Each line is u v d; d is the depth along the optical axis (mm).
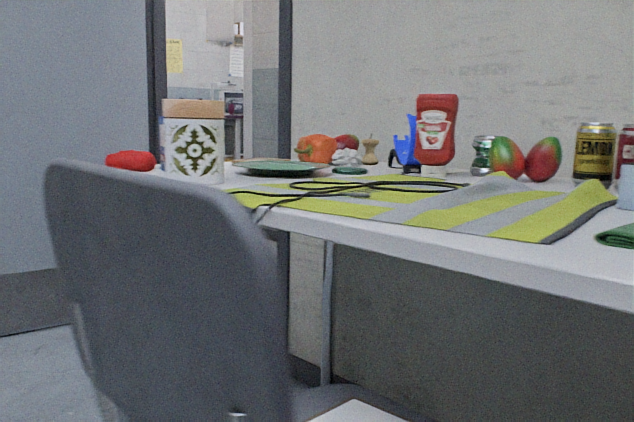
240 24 8113
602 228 715
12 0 2204
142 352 528
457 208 824
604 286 498
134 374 557
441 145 1241
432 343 1608
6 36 2208
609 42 1218
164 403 517
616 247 612
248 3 4155
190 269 419
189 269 420
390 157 1478
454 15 1471
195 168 1035
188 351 454
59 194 595
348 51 1732
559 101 1303
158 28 2618
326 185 1064
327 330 1756
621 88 1209
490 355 1483
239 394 408
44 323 2432
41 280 2403
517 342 1427
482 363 1502
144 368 533
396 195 952
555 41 1298
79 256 595
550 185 1154
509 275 559
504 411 1470
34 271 2382
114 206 495
